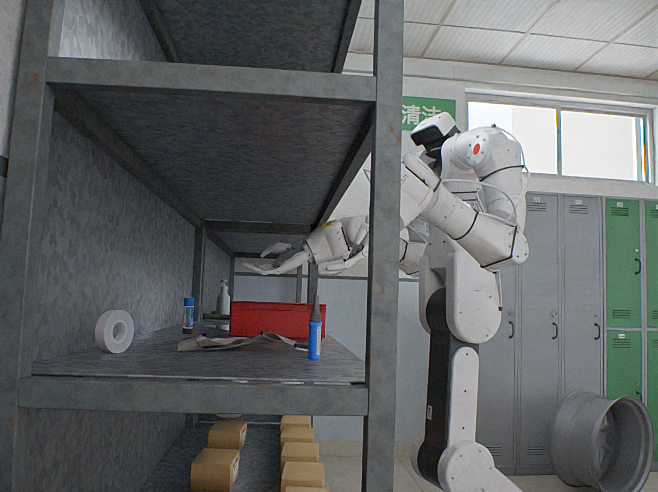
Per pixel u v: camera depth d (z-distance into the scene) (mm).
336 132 945
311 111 842
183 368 744
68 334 850
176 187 1481
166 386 637
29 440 719
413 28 3503
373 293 672
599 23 3314
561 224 3445
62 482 838
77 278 881
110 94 790
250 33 1368
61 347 823
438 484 1434
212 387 642
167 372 700
